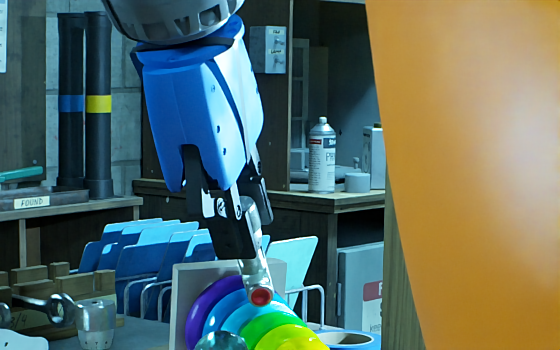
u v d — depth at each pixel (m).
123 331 1.258
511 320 0.193
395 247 1.150
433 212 0.215
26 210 2.743
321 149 3.118
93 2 3.277
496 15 0.205
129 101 3.438
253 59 3.087
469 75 0.208
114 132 3.413
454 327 0.209
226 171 0.858
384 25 0.247
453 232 0.208
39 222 3.241
